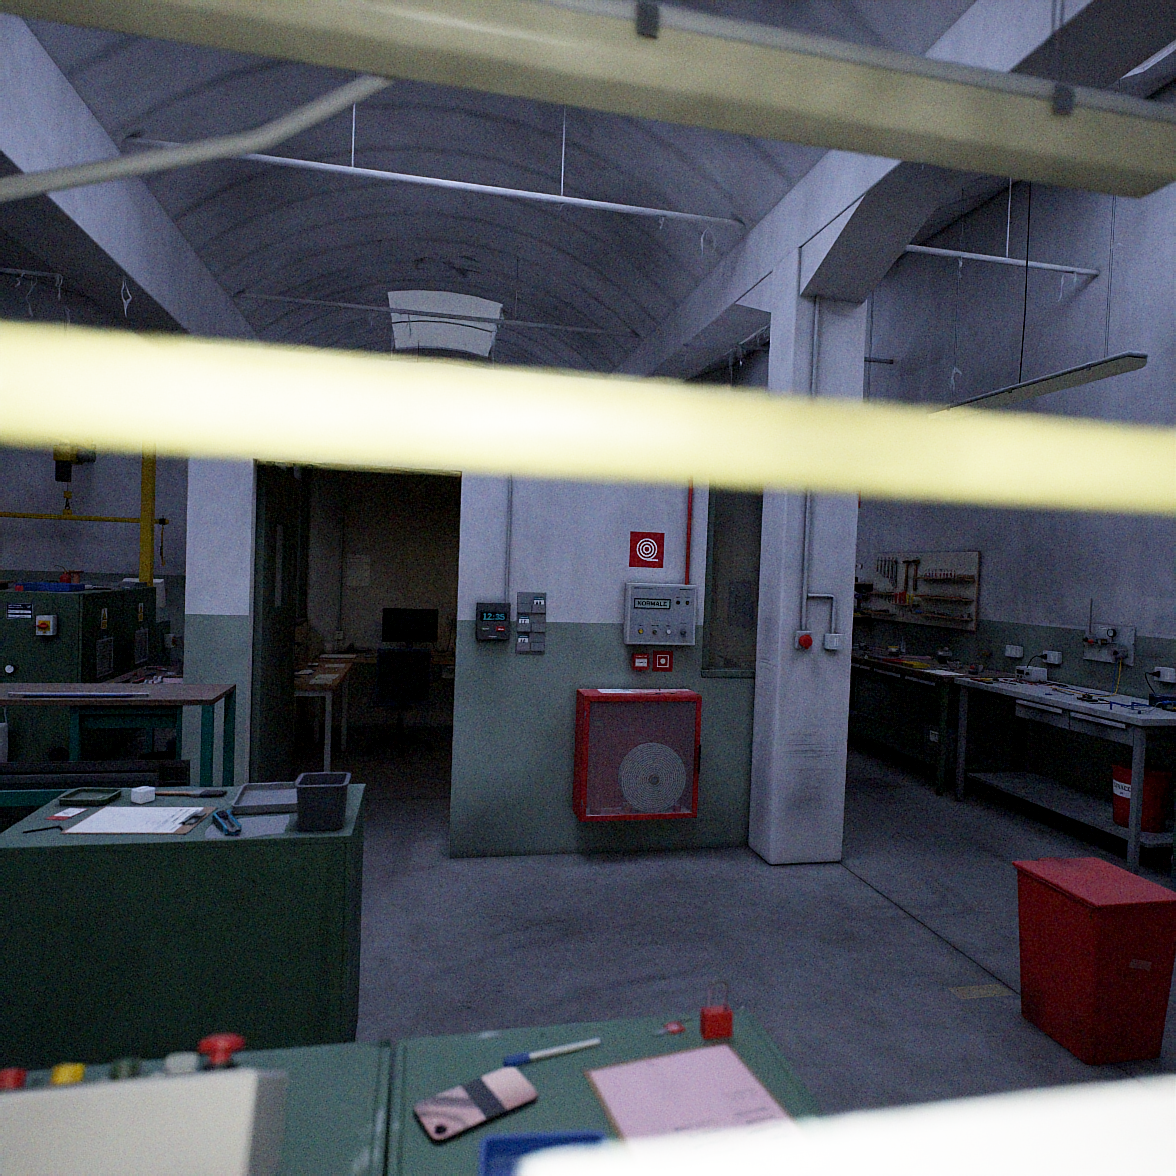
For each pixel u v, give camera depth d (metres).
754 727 4.449
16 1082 0.716
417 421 0.260
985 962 3.229
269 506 4.159
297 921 2.069
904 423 0.299
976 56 2.808
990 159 1.015
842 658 4.253
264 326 7.360
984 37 2.770
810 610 4.204
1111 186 1.072
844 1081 2.434
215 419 0.248
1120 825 4.500
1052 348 5.694
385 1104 0.964
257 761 4.078
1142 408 4.958
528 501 4.166
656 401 0.278
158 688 3.276
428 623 7.190
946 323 6.879
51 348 0.238
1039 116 0.968
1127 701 4.744
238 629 3.884
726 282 5.146
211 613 3.855
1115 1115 0.184
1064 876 2.731
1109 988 2.546
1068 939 2.624
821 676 4.231
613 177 5.136
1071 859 2.903
